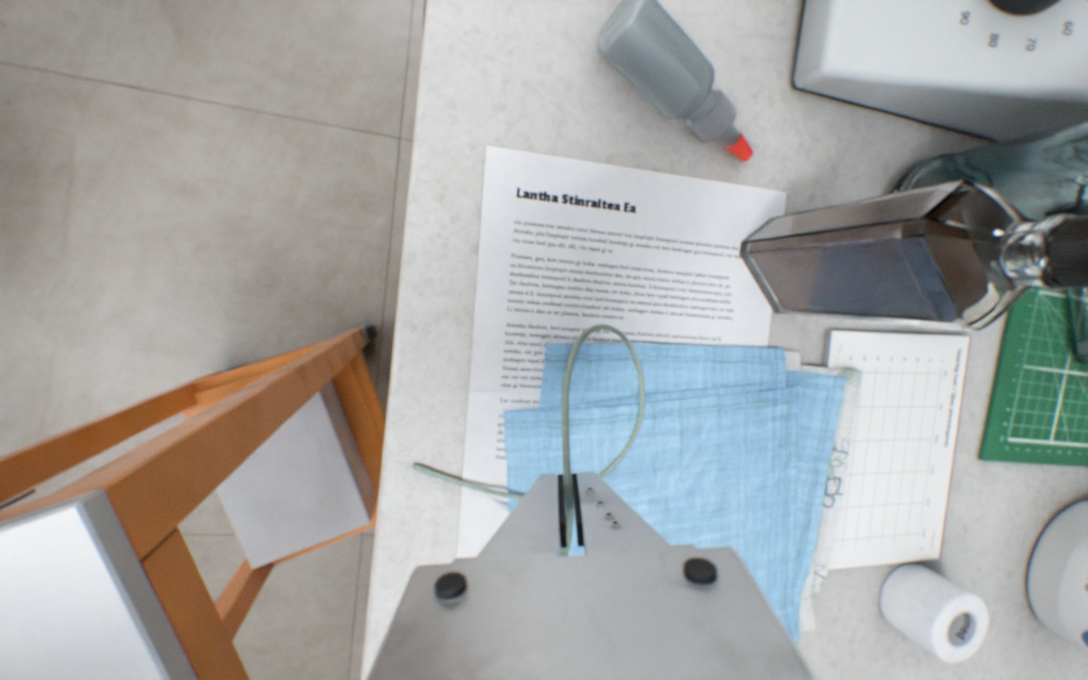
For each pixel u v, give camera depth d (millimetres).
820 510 284
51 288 920
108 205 927
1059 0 218
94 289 936
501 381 240
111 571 191
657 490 257
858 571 308
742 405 264
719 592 84
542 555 115
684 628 77
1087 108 237
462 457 240
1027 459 327
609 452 248
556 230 238
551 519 138
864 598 311
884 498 299
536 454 241
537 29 227
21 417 931
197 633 228
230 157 965
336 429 773
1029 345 317
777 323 274
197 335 985
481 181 228
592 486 158
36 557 184
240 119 962
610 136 240
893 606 304
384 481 233
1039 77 229
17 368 921
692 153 251
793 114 263
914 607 292
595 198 241
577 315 246
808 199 270
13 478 451
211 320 988
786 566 286
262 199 986
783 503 280
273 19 957
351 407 859
